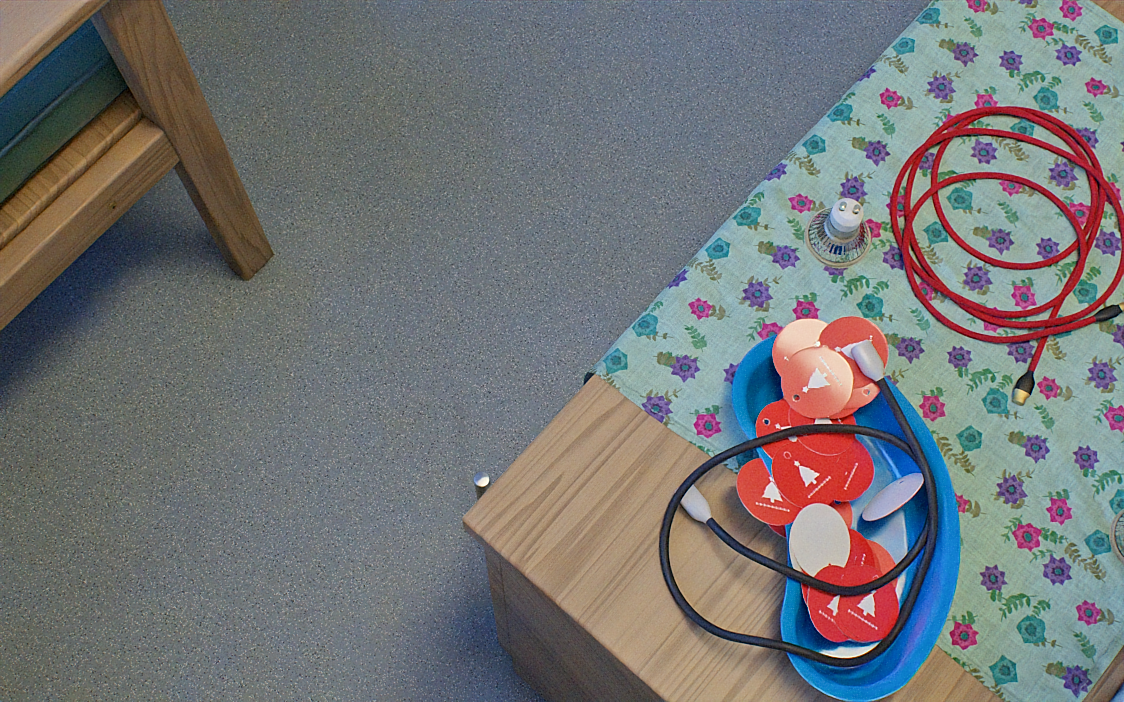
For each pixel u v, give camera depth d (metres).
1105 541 1.065
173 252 1.713
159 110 1.336
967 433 1.093
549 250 1.716
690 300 1.128
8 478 1.617
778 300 1.130
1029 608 1.048
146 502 1.608
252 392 1.653
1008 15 1.221
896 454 1.077
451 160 1.757
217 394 1.652
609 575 1.055
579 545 1.063
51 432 1.635
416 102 1.784
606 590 1.051
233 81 1.793
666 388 1.104
